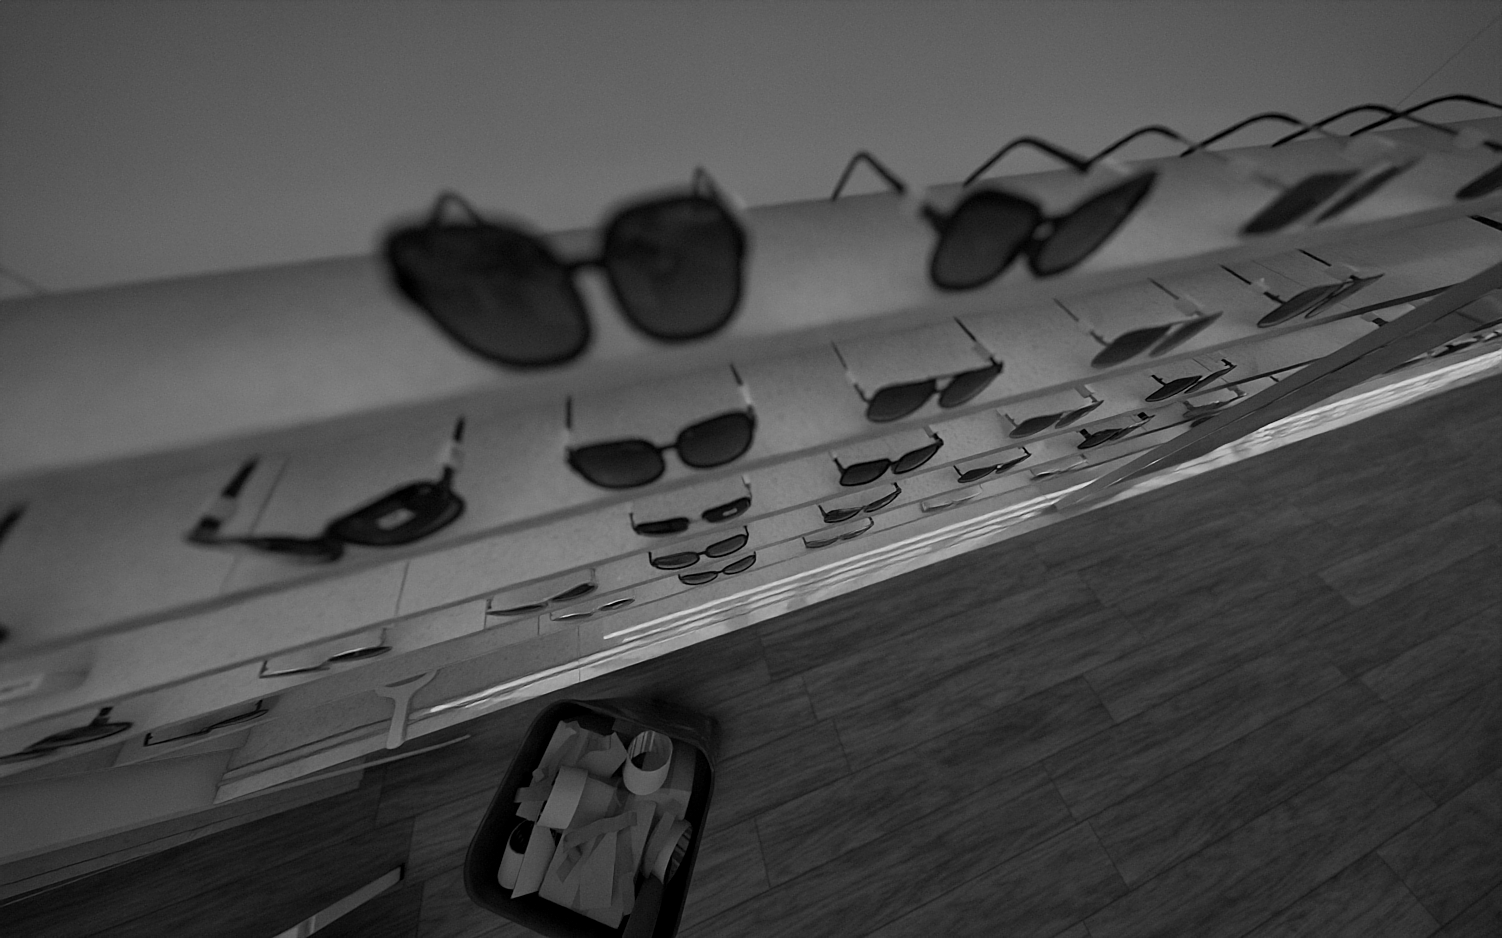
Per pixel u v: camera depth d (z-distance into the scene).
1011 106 0.247
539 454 0.278
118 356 0.158
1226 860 0.885
